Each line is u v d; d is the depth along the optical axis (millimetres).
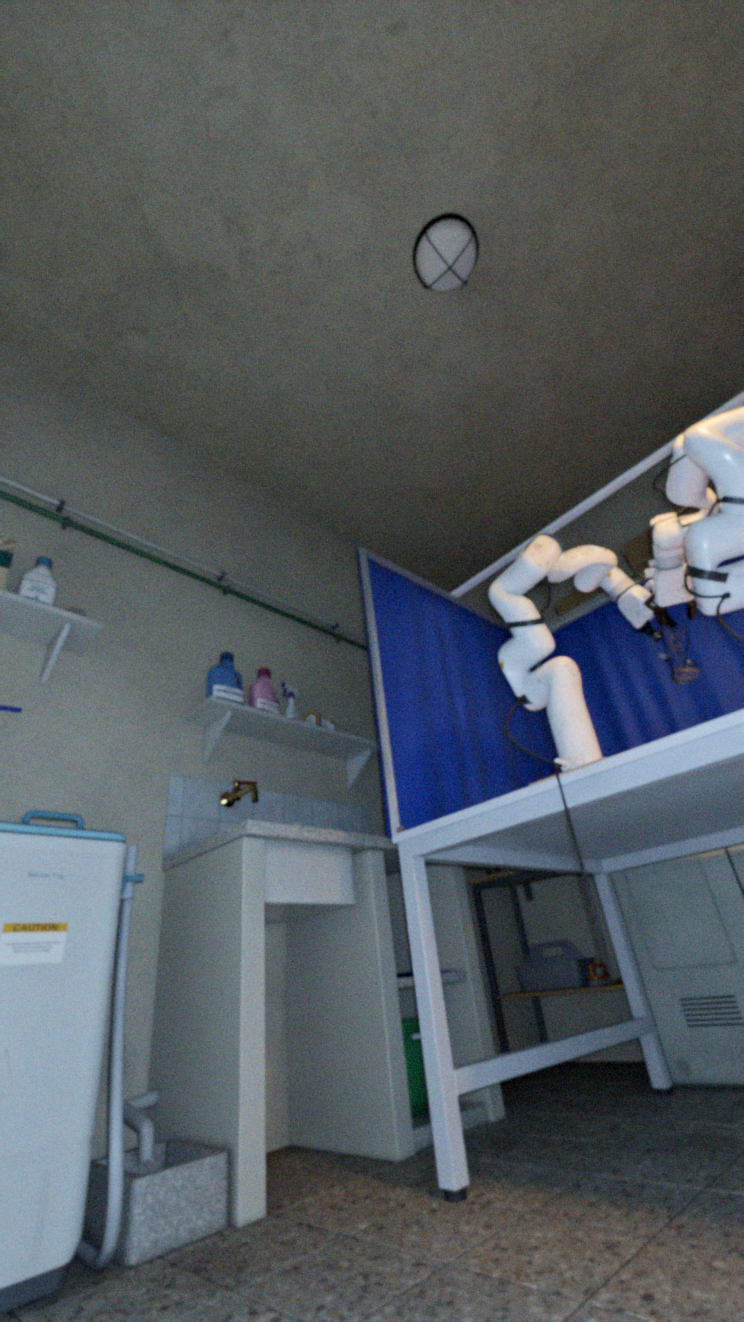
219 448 2868
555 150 1958
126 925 1330
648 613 1674
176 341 2387
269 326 2373
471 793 1949
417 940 1424
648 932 2139
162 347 2403
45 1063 1063
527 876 2717
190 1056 1462
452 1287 855
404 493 3258
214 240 2086
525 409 2852
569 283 2345
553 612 3506
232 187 1956
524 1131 1633
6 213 1955
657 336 2586
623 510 3345
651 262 2307
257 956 1448
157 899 1818
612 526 3369
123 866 1328
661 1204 1054
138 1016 1642
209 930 1561
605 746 2405
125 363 2446
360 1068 1656
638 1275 829
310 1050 1821
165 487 2622
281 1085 1846
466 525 3542
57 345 2353
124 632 2145
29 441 2206
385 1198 1244
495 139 1916
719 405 2950
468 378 2672
